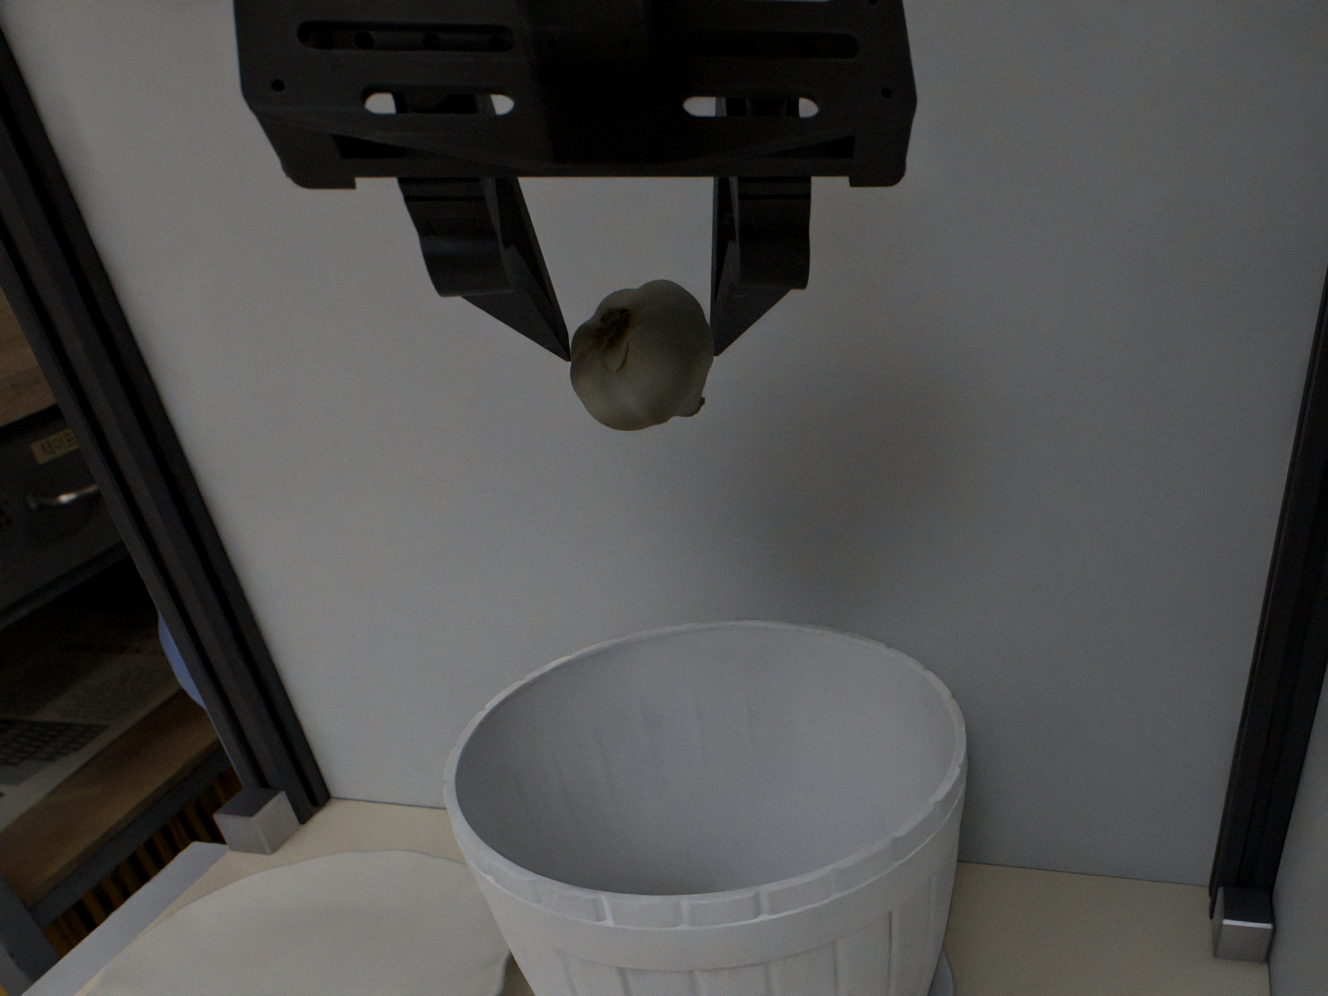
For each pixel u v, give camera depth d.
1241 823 0.565
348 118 0.243
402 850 0.610
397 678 0.625
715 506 0.532
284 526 0.575
